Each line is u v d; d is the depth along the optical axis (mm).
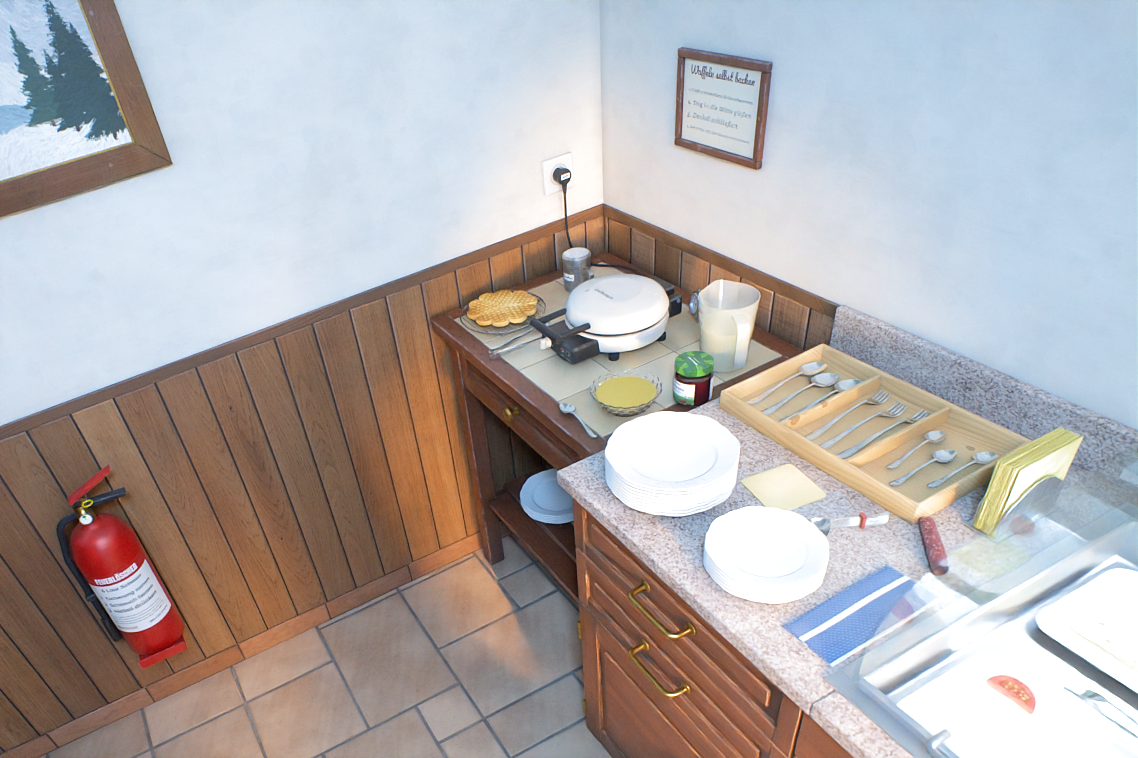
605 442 1527
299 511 2197
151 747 2227
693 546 1233
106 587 1872
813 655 1053
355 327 1965
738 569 1127
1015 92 1115
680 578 1189
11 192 1475
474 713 2137
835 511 1240
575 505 1456
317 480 2167
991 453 1262
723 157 1632
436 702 2183
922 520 1175
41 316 1637
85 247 1603
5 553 1880
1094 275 1120
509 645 2290
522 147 1907
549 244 2083
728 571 1120
